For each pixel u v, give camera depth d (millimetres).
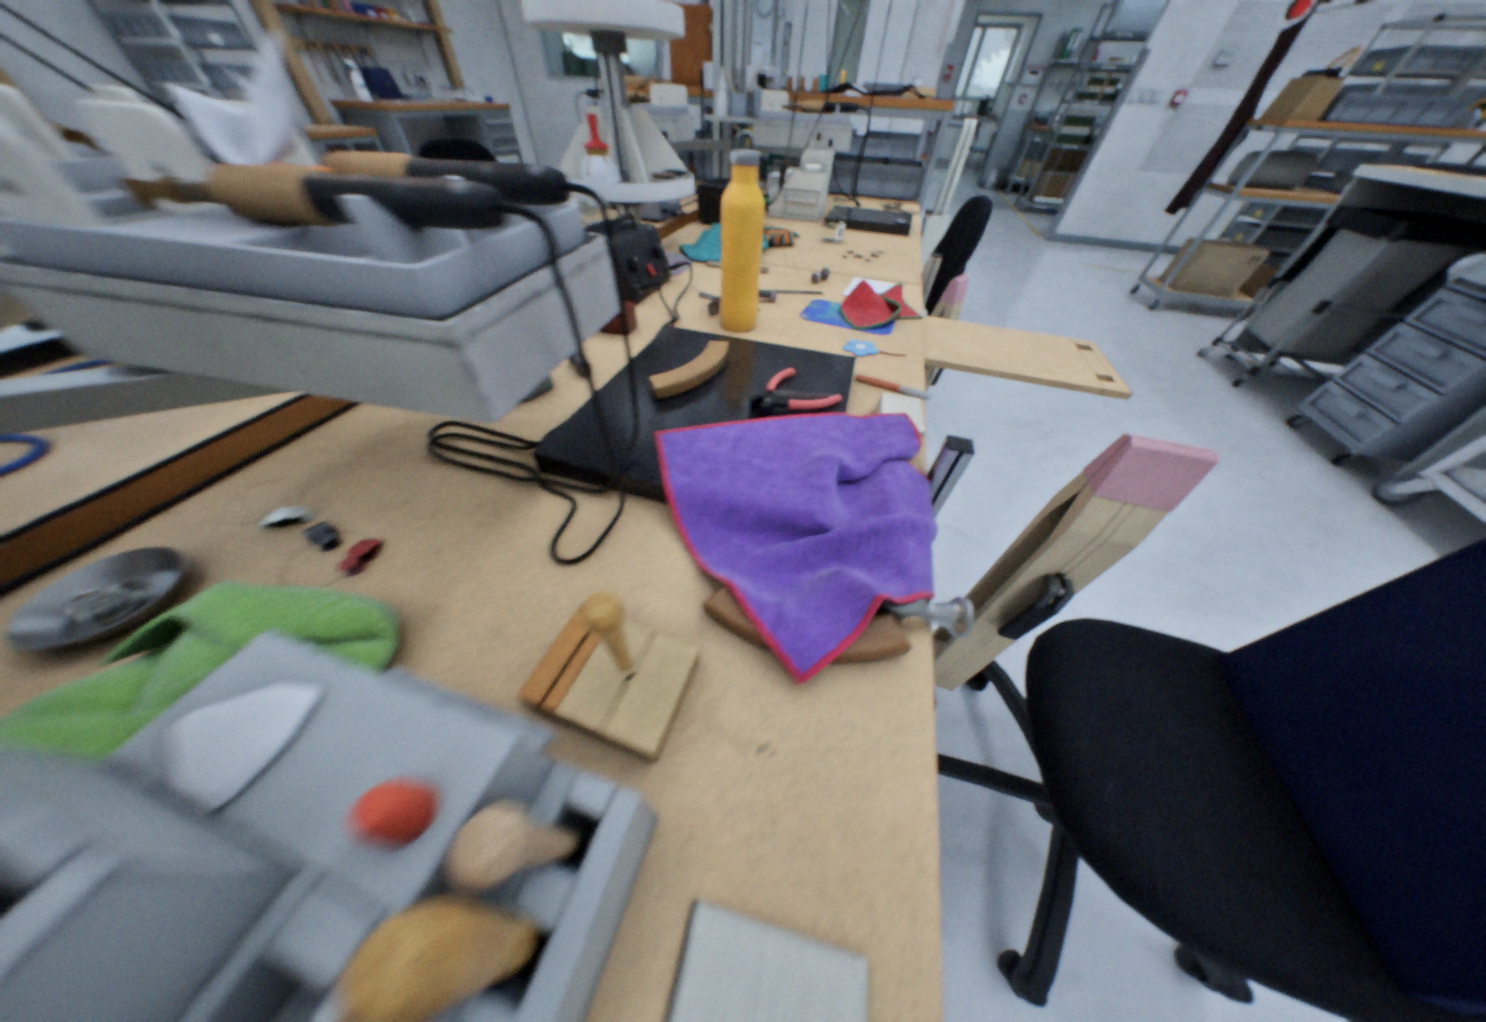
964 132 1807
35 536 394
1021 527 1501
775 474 443
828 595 348
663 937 220
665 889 234
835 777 275
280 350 267
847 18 4093
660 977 210
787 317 841
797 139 1473
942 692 1069
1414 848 418
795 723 298
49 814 103
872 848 250
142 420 519
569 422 500
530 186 290
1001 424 1982
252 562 377
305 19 3338
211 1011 115
